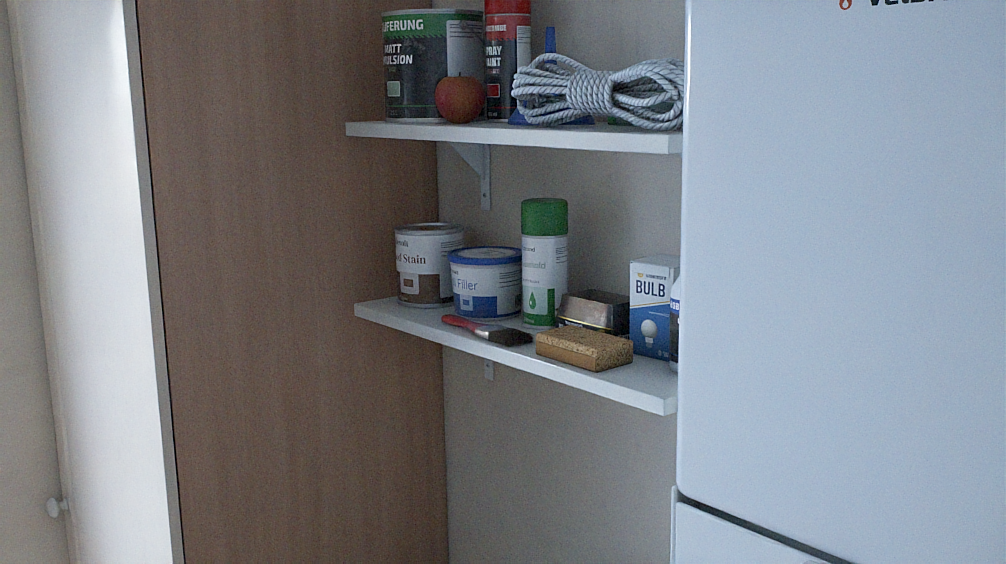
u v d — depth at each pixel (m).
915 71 0.681
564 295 1.314
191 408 1.432
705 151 0.833
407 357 1.666
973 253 0.667
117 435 1.594
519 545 1.619
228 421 1.473
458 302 1.417
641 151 1.023
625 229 1.332
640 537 1.393
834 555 0.796
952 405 0.694
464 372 1.673
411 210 1.628
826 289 0.760
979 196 0.659
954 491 0.702
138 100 1.323
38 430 1.877
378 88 1.555
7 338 1.818
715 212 0.833
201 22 1.361
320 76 1.488
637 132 1.042
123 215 1.421
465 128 1.250
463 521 1.738
